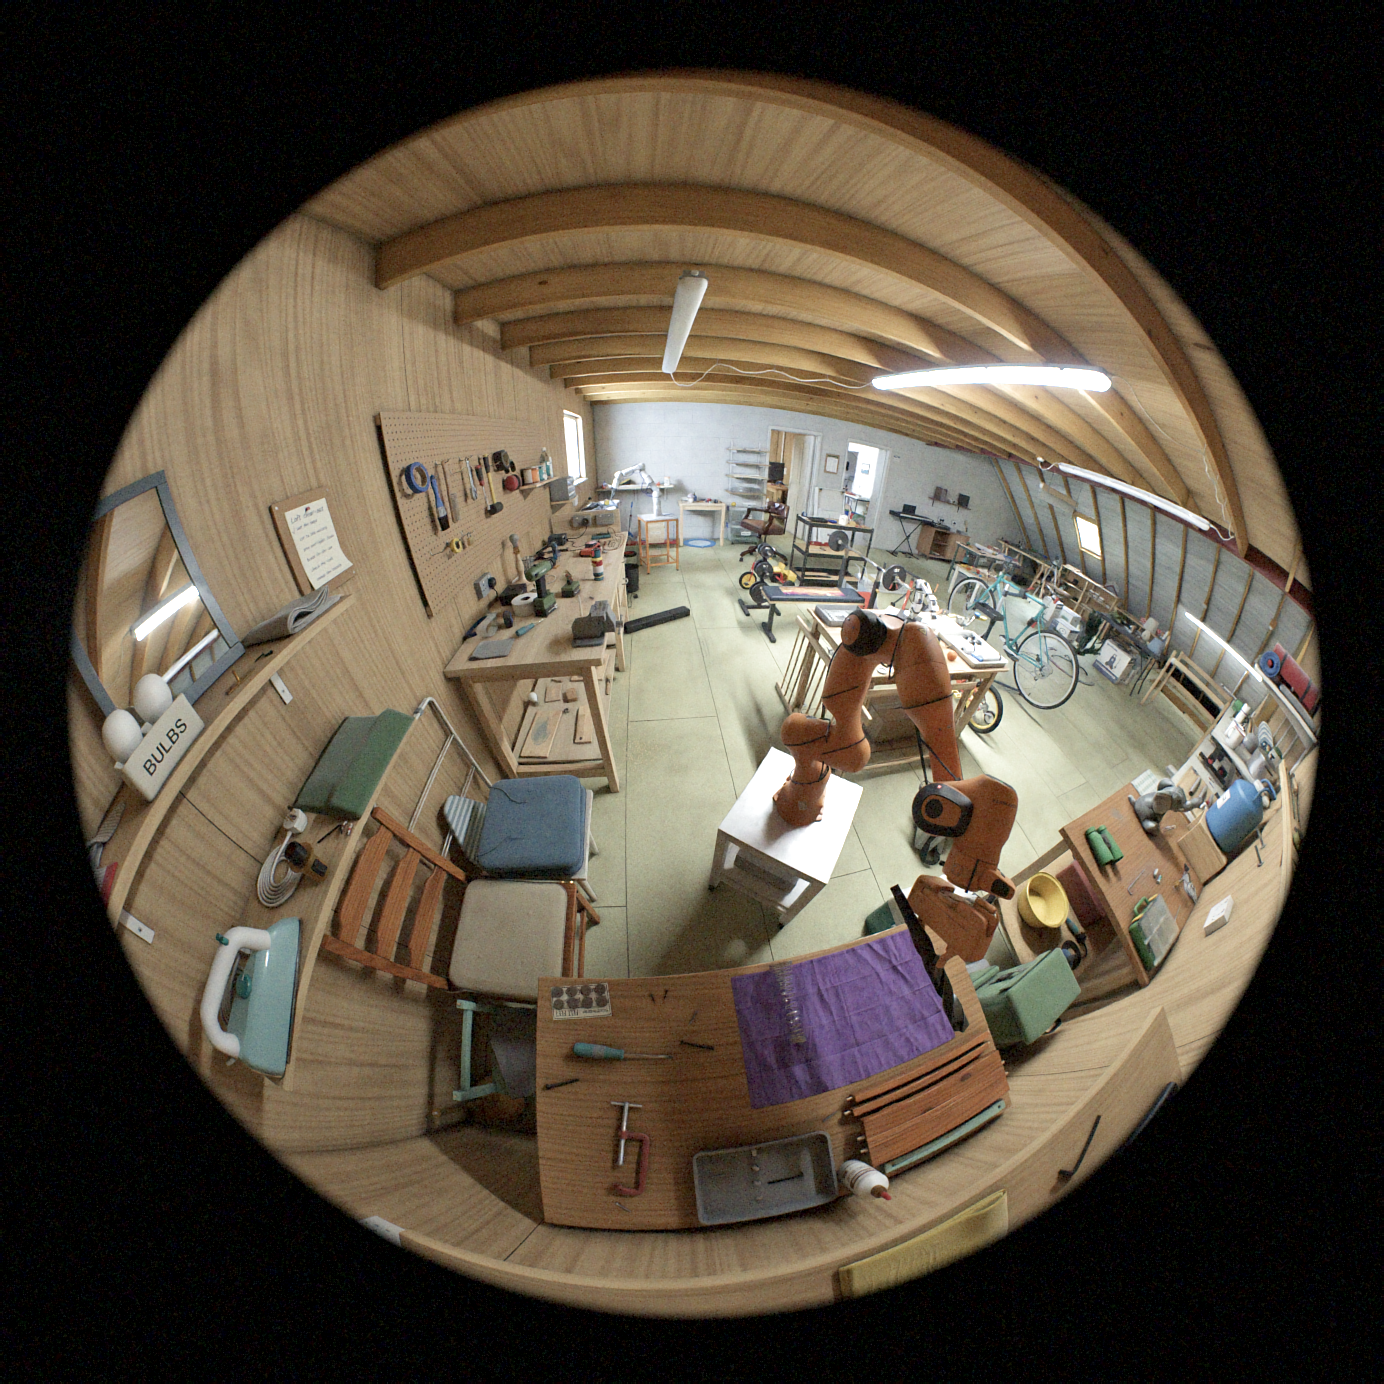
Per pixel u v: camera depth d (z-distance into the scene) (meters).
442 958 0.850
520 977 0.736
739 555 5.129
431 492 0.979
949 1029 0.440
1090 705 2.473
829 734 0.856
